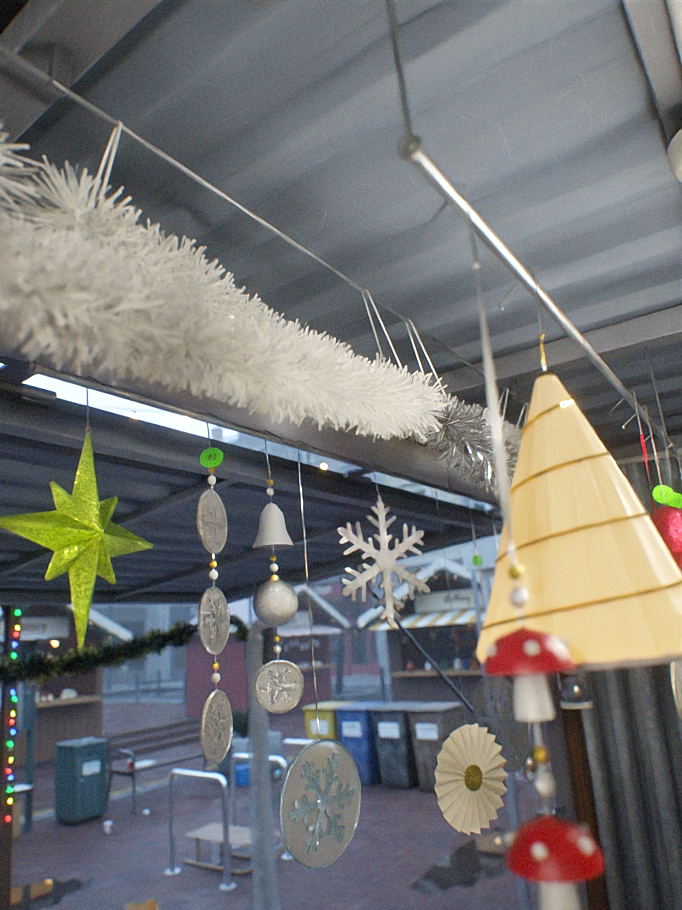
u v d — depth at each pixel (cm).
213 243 69.6
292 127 51.5
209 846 552.5
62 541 44.7
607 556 30.9
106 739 730.3
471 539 182.8
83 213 39.2
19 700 659.4
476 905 395.3
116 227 39.7
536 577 32.1
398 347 95.2
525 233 67.4
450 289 82.1
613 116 50.9
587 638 28.9
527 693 24.9
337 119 50.4
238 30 42.0
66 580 168.8
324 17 43.3
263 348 40.2
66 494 46.0
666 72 43.9
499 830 537.6
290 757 917.6
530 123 52.8
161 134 53.3
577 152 55.1
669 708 145.6
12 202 34.7
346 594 77.1
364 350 96.0
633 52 46.8
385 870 468.4
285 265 71.6
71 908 430.1
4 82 40.3
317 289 80.7
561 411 36.2
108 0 35.2
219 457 60.3
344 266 75.6
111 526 49.8
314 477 109.7
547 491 33.6
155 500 110.6
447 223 67.9
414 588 1134.1
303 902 420.9
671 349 104.1
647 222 68.6
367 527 160.7
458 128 54.2
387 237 67.1
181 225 63.3
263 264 71.7
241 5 40.2
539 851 22.4
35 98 41.8
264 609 61.1
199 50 43.4
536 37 43.4
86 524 46.5
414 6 42.7
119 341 34.8
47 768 965.5
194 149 55.3
